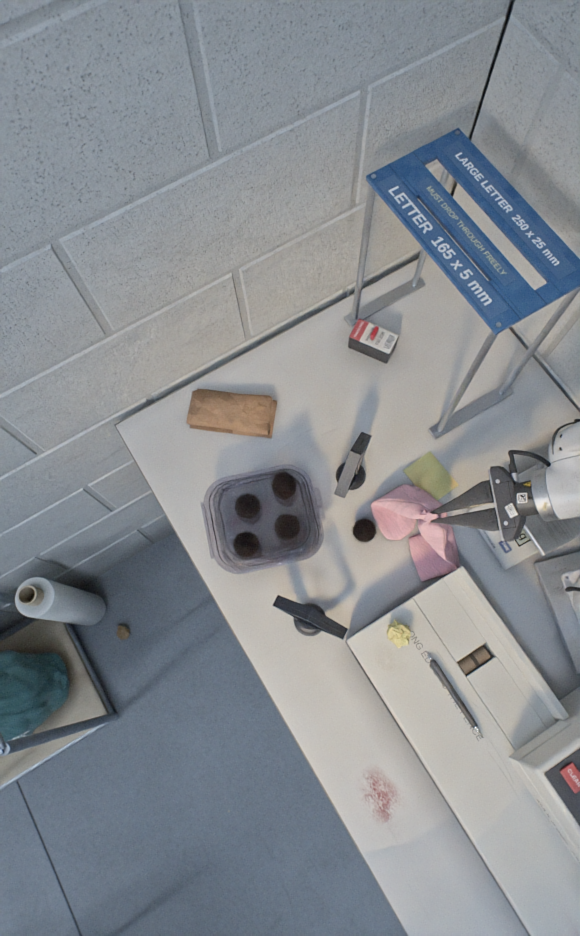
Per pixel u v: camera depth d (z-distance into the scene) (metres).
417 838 0.922
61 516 1.410
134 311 0.923
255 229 0.912
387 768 0.952
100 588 1.950
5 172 0.622
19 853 1.731
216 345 1.137
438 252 0.803
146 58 0.601
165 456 1.120
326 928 1.654
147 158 0.700
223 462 1.113
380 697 0.947
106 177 0.692
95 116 0.623
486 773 0.878
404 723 0.902
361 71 0.762
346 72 0.751
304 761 1.779
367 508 1.079
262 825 1.733
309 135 0.807
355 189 0.967
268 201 0.875
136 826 1.742
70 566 1.728
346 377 1.157
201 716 1.825
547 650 0.998
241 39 0.638
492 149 0.976
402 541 1.059
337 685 0.992
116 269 0.826
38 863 1.722
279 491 0.986
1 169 0.617
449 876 0.906
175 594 1.937
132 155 0.686
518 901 0.831
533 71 0.831
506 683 0.914
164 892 1.691
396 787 0.944
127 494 1.511
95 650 1.893
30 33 0.531
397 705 0.910
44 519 1.374
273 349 1.180
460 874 0.906
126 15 0.558
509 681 0.915
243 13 0.616
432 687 0.916
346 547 1.059
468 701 0.908
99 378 1.022
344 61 0.735
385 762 0.955
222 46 0.633
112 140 0.656
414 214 0.822
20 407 0.972
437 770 0.881
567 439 0.798
